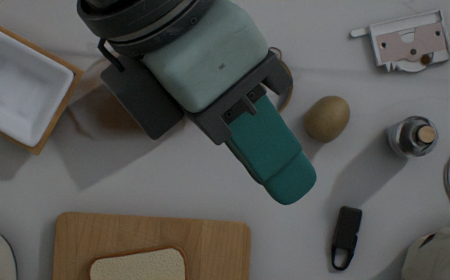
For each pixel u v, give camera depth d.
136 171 0.890
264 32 0.891
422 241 0.839
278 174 0.469
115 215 0.870
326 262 0.878
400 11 0.887
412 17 0.879
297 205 0.882
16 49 0.855
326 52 0.888
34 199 0.893
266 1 0.893
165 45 0.401
